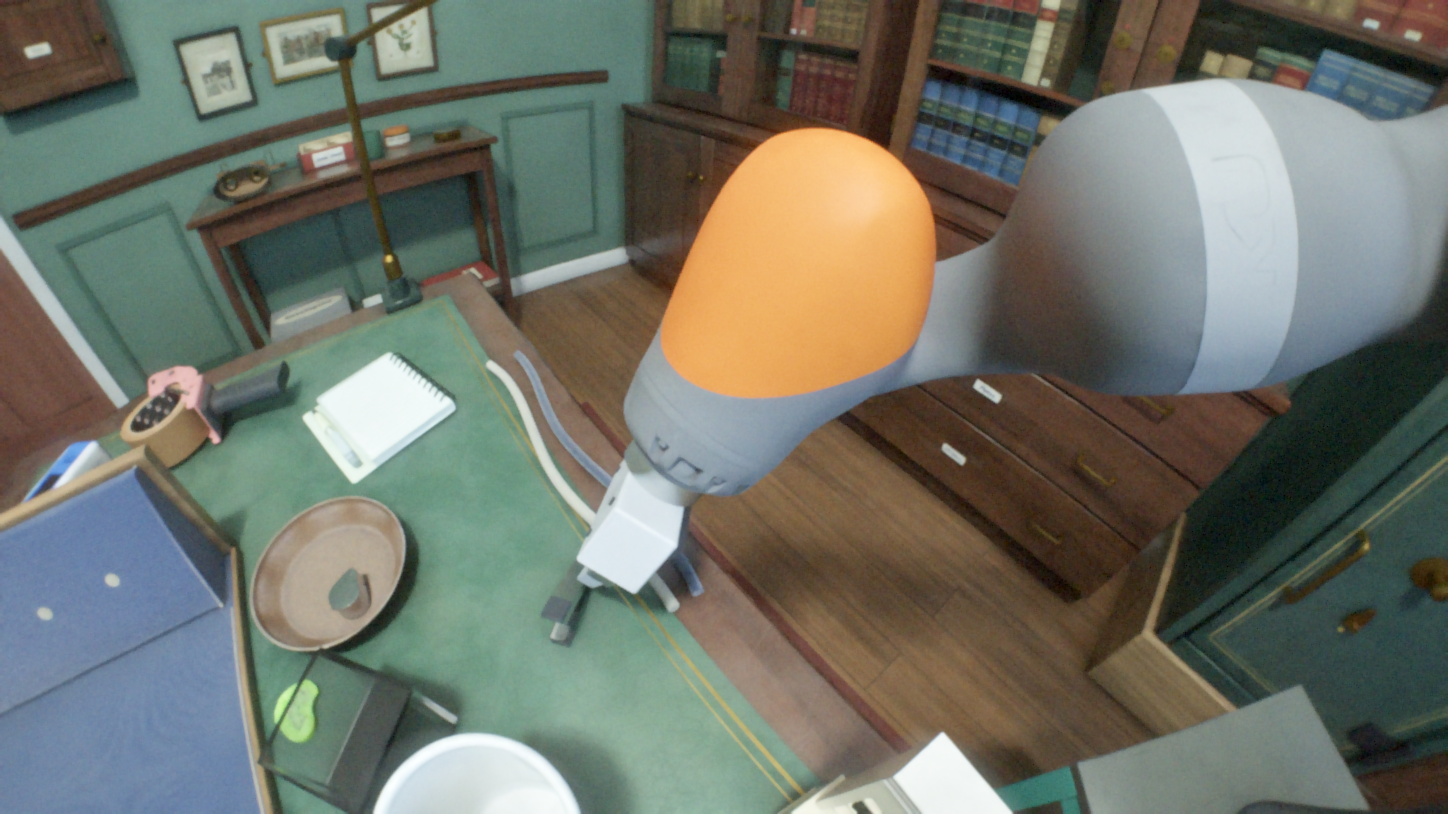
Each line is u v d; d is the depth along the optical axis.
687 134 1.614
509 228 1.957
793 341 0.216
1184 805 0.301
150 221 0.994
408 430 0.458
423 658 0.307
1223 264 0.111
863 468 1.518
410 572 0.357
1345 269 0.088
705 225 0.241
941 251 1.086
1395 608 0.417
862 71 1.146
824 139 0.207
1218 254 0.111
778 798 0.263
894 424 1.427
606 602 0.361
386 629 0.318
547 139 1.821
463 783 0.207
